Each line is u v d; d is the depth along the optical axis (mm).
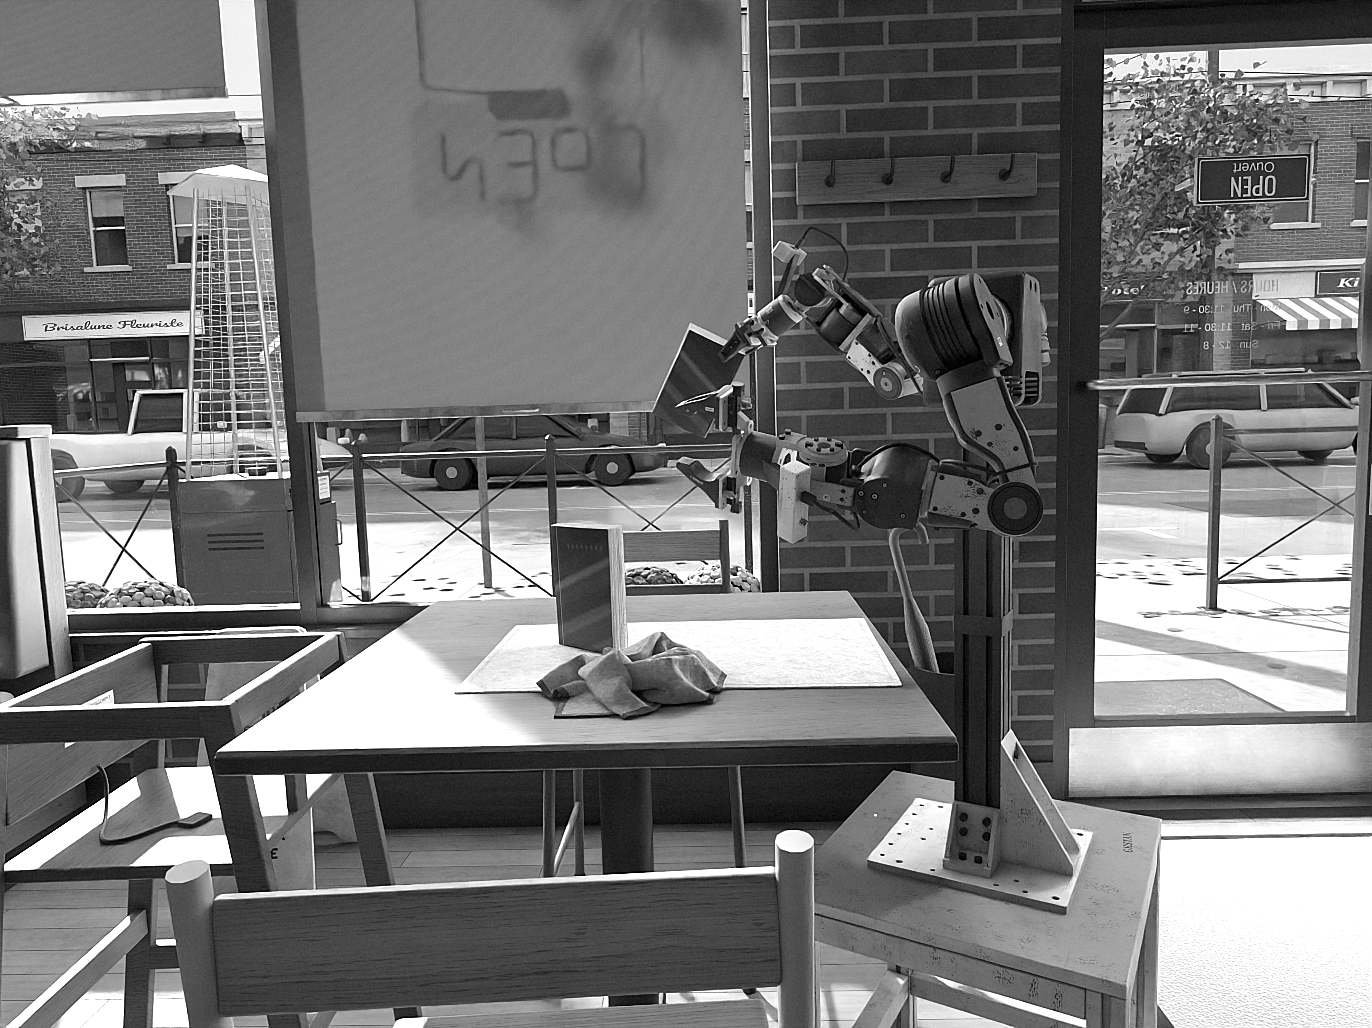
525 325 2244
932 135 2231
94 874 1229
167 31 2194
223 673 2108
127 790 1488
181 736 1188
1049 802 1222
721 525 2047
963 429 1011
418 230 2227
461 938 517
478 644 1358
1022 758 1234
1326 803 2422
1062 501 2355
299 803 1393
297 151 2215
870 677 1124
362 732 988
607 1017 952
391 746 943
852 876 1199
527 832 2404
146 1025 1634
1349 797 2448
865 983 1731
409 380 2265
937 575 2344
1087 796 2464
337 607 2438
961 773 1224
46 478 2318
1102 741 2448
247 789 1197
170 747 2448
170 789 1487
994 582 1175
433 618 1545
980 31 2203
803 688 1096
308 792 1457
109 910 2078
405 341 2256
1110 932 1055
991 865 1167
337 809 2335
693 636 1356
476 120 2196
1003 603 1191
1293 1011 1605
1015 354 1097
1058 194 2238
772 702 1047
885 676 1126
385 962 516
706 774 2407
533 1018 954
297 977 515
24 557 2244
